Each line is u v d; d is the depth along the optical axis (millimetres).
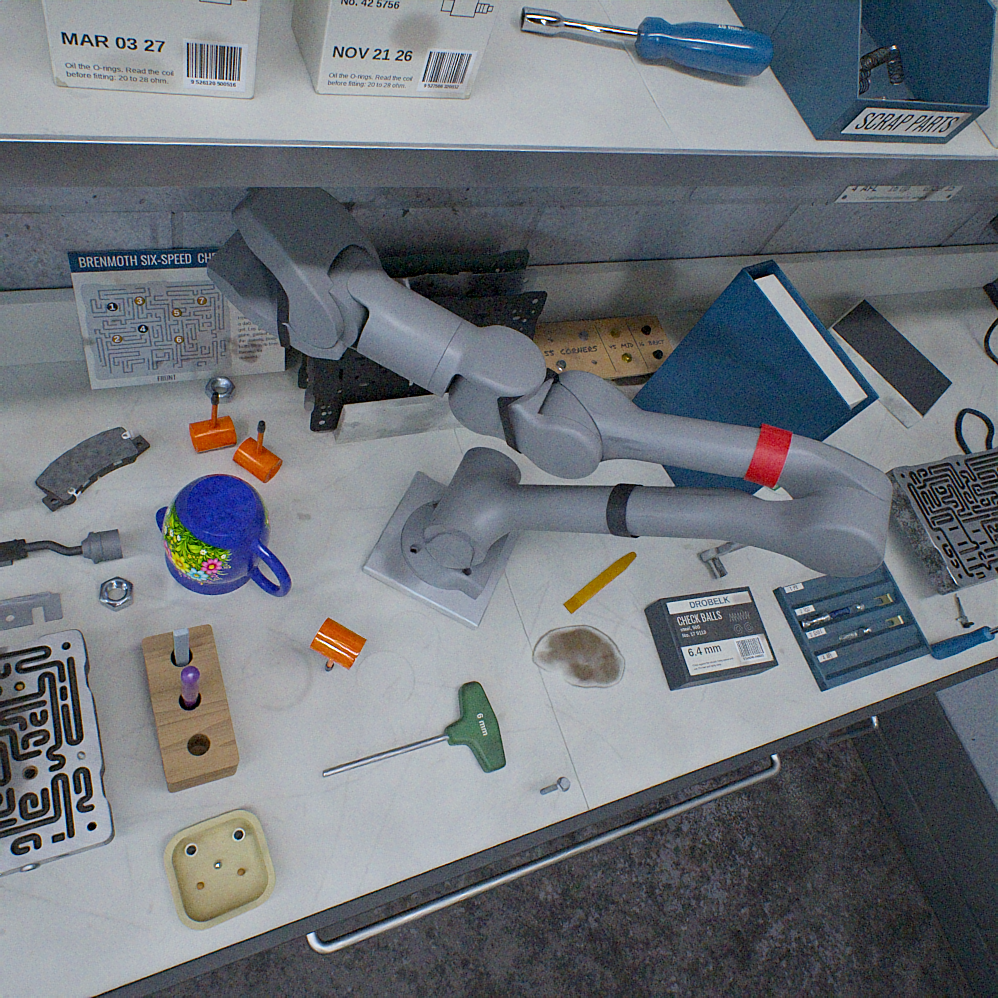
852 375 863
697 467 630
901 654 1054
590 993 1622
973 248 1396
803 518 621
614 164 542
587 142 537
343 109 478
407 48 469
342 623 855
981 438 1328
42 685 689
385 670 847
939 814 1881
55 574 789
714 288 1210
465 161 496
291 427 942
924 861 1939
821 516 610
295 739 788
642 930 1708
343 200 844
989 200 1296
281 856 739
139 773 734
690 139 575
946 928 1913
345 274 632
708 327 943
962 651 1049
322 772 775
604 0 624
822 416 855
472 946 1594
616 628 955
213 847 723
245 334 919
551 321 1145
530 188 919
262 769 767
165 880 703
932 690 1053
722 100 612
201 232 820
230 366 938
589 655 927
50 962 654
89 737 676
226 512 742
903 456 1249
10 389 858
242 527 741
